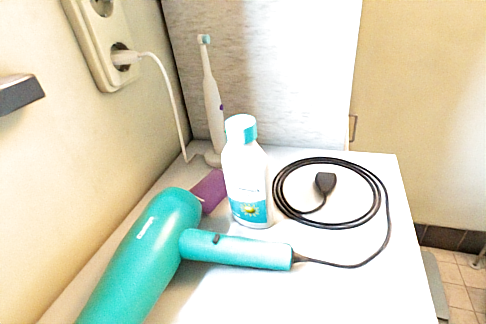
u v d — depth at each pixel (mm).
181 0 460
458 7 773
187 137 621
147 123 482
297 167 495
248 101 533
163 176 516
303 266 336
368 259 331
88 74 359
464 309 1060
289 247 323
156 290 289
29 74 264
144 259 289
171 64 536
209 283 329
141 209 447
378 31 861
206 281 332
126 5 411
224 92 536
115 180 421
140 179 477
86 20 328
